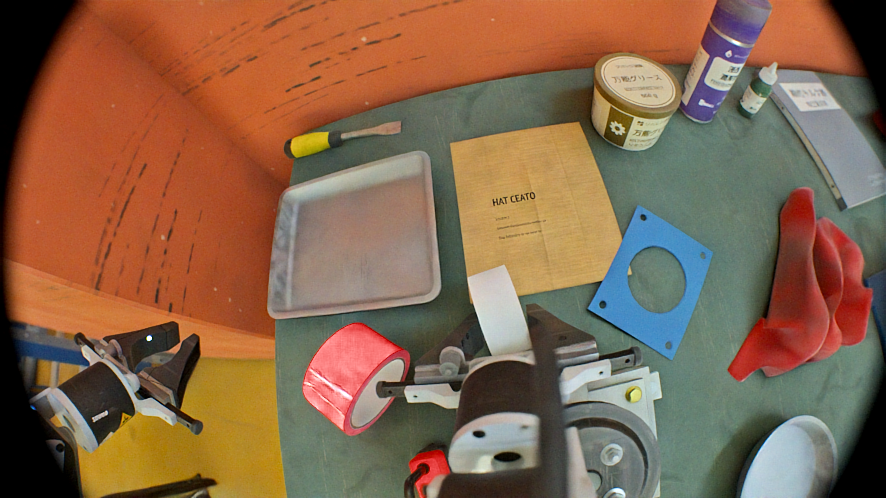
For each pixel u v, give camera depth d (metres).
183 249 0.367
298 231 0.421
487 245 0.352
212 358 1.308
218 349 0.785
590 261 0.320
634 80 0.302
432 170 0.408
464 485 0.092
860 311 0.176
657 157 0.348
